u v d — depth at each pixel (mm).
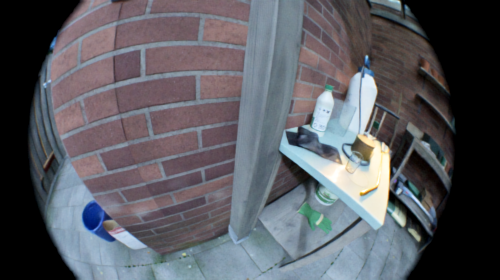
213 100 285
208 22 185
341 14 323
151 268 402
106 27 76
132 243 426
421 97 337
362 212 181
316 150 337
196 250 596
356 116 511
